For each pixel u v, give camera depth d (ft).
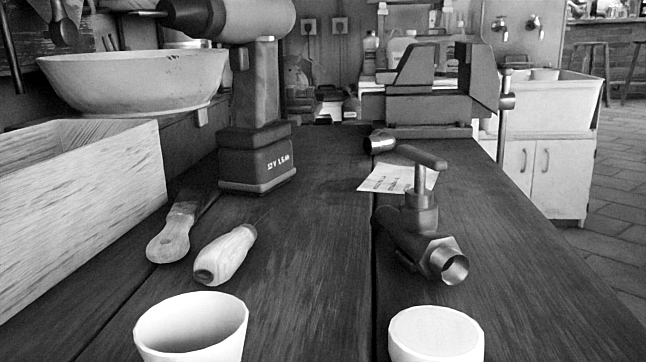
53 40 1.798
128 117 1.857
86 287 1.074
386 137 2.097
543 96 6.690
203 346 0.811
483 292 1.000
